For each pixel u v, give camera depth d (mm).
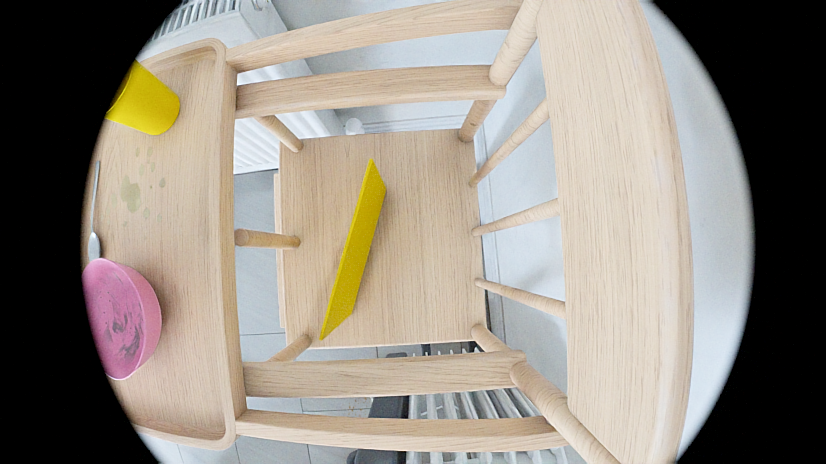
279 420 272
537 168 578
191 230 290
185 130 294
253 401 1031
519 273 744
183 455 1020
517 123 656
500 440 234
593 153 159
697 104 213
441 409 1031
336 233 470
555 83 194
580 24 153
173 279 289
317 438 256
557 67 188
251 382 301
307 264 468
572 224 189
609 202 149
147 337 240
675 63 226
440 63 665
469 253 469
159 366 285
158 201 292
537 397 240
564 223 200
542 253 595
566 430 192
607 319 155
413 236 470
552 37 188
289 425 264
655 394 116
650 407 119
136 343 279
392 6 481
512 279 805
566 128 186
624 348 140
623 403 139
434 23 262
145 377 285
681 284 110
